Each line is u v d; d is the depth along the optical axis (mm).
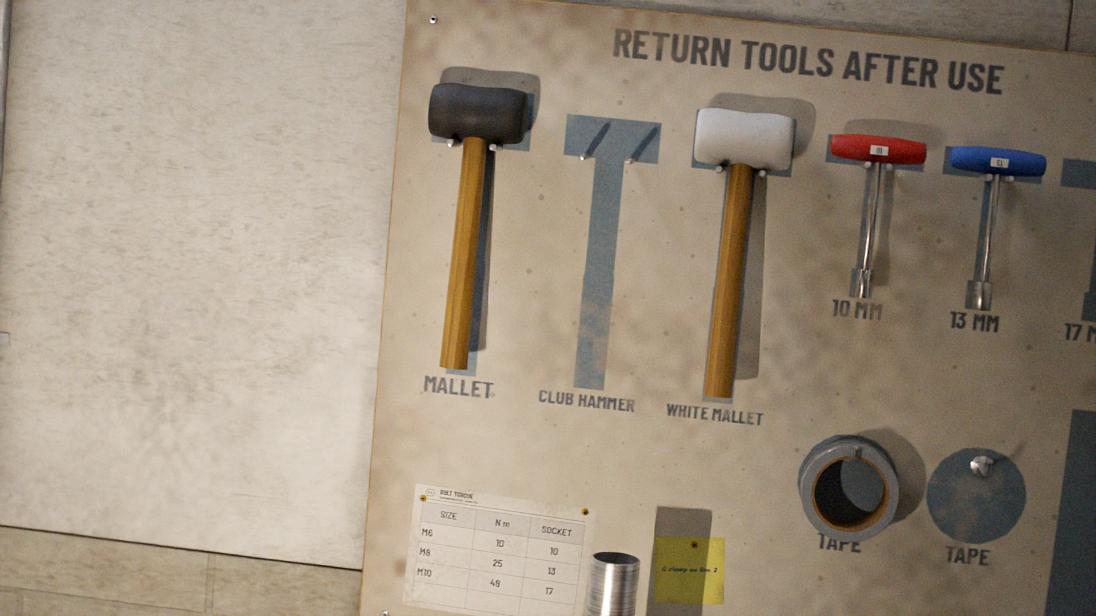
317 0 2409
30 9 2442
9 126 2463
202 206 2454
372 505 2465
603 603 2263
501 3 2371
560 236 2401
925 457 2396
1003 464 2388
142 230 2465
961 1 2341
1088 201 2339
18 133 2463
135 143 2452
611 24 2363
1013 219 2350
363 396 2467
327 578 2501
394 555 2470
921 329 2376
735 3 2365
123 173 2458
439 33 2382
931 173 2351
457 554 2463
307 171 2437
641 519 2437
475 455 2445
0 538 2535
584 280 2405
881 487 2405
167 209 2459
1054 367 2368
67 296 2485
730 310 2332
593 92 2375
